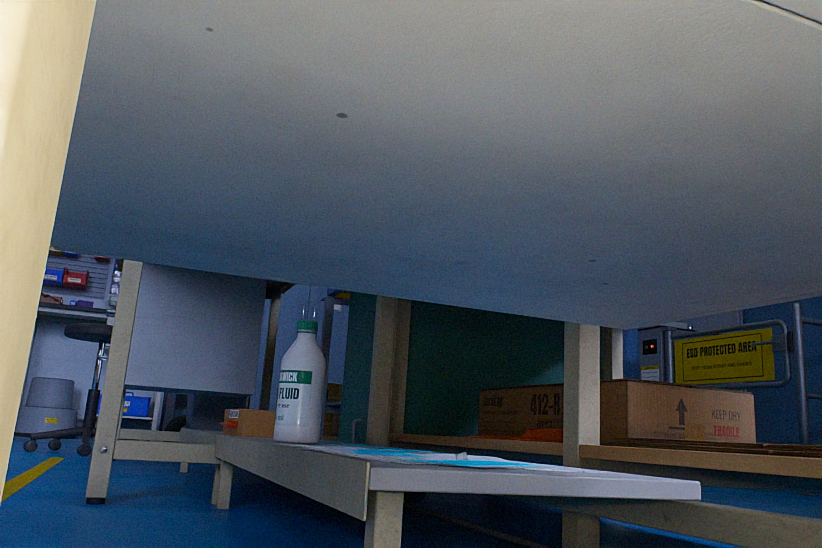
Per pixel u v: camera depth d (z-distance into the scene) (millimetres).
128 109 248
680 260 397
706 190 289
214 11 186
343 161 283
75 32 72
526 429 1491
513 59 200
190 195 338
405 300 1736
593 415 981
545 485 601
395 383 1684
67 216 388
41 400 4704
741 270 410
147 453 1377
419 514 1509
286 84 223
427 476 562
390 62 206
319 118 246
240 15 187
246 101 236
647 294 489
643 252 386
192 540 995
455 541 1147
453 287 507
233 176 308
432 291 525
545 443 1040
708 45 187
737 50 188
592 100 220
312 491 682
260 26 191
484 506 1786
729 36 182
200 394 2768
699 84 207
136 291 1426
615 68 201
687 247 371
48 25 58
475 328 1857
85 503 1333
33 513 1159
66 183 332
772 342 3716
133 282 1427
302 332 1244
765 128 232
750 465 698
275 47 201
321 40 196
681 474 1025
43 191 68
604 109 226
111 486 1688
